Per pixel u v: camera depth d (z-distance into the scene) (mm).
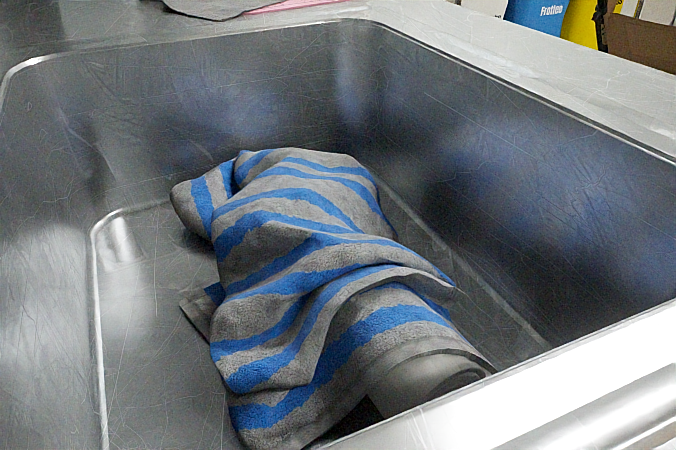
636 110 326
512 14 1879
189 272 469
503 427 144
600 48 1325
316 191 418
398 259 349
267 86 559
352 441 141
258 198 402
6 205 305
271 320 343
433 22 538
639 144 291
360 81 580
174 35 507
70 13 610
